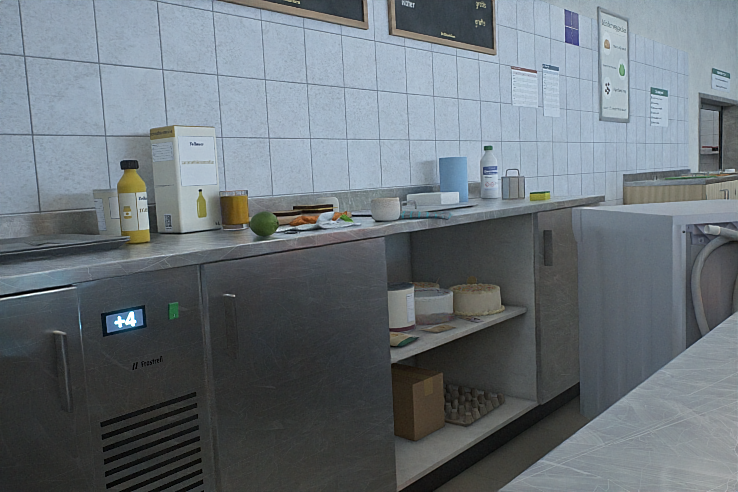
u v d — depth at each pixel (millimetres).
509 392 2652
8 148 1672
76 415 1164
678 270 1933
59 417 1142
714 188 4589
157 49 1975
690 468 278
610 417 339
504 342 2642
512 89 3549
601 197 2890
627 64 4762
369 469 1807
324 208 2196
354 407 1753
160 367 1321
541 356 2555
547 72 3846
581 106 4220
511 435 2537
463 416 2427
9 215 1679
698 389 374
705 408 345
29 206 1714
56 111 1758
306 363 1617
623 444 306
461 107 3197
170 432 1343
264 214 1584
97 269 1191
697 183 4455
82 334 1200
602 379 2402
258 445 1511
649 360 2086
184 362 1362
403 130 2867
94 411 1221
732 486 261
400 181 2862
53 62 1749
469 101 3248
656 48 5233
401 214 2072
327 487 1685
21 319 1090
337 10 2522
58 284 1140
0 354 1068
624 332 2227
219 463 1433
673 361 429
